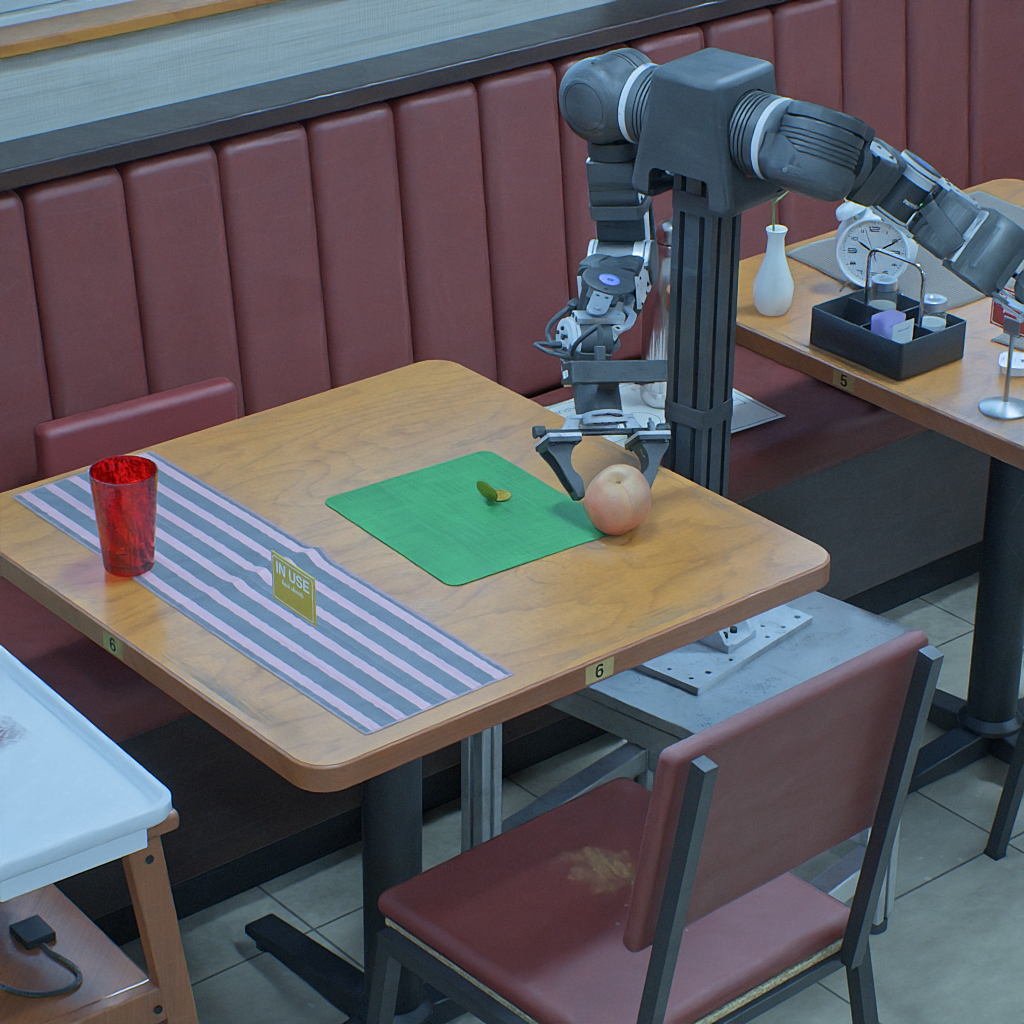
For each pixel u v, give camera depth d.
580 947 2.987
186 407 3.759
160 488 3.322
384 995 3.087
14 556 3.162
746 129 3.184
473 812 3.699
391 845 3.378
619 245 3.438
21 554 3.167
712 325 3.354
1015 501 3.984
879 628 3.599
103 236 3.739
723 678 3.475
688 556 3.178
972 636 4.550
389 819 3.360
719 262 3.324
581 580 3.123
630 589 3.104
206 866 3.733
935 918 3.829
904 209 3.344
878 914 3.767
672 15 4.280
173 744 3.613
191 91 3.871
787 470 4.173
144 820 2.697
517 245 4.219
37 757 2.814
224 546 3.187
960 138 4.813
